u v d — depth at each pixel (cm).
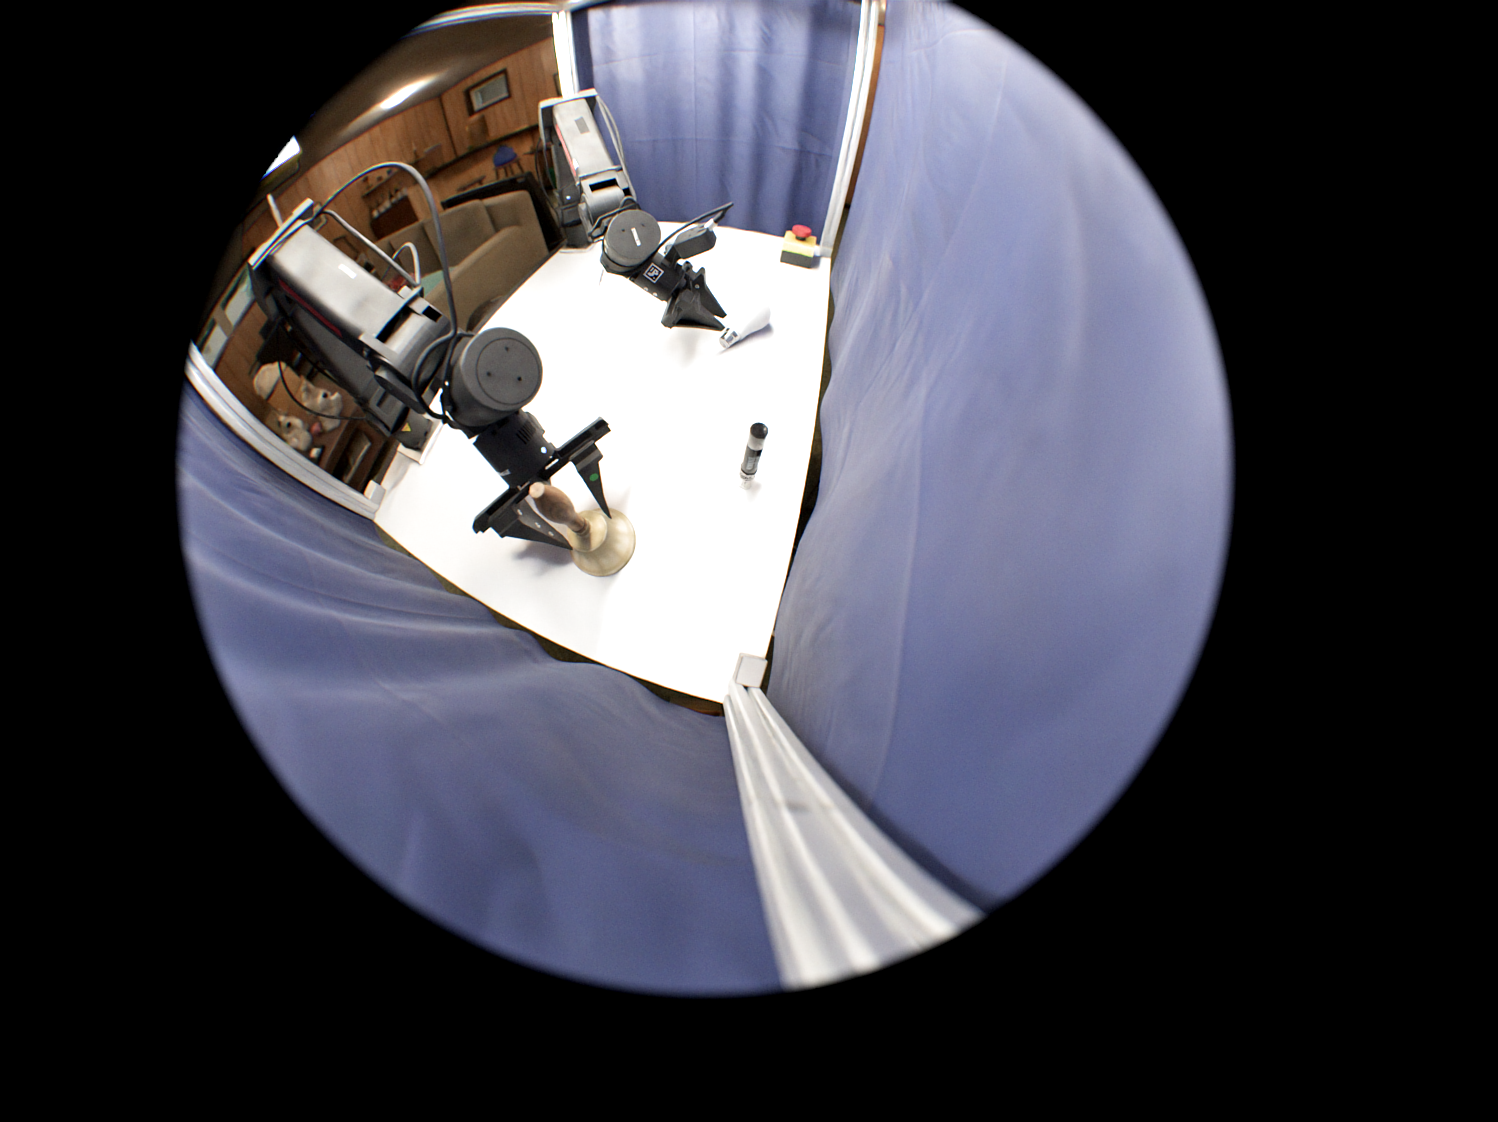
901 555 12.4
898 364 20.7
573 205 51.9
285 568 7.3
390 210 177.8
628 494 38.3
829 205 54.7
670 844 7.2
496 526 26.2
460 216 99.2
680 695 90.5
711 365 47.1
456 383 17.5
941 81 5.8
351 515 30.3
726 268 59.3
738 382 45.7
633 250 30.6
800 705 18.8
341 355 20.3
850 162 42.3
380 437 117.7
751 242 65.2
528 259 134.7
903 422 17.4
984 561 7.1
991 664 5.3
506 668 20.8
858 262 35.3
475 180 173.9
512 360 19.2
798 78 29.0
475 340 16.8
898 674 9.5
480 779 6.3
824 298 55.5
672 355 48.0
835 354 45.7
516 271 131.2
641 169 57.6
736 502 37.9
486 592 32.6
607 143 51.0
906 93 12.5
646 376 46.2
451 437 42.1
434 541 34.9
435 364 19.5
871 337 26.8
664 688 91.5
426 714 7.9
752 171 53.2
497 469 25.3
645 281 38.5
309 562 10.2
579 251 63.9
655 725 21.2
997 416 8.0
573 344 49.6
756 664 27.9
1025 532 5.7
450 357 17.4
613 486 38.8
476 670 17.4
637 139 49.7
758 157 49.7
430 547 34.5
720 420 42.8
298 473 19.8
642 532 36.3
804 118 38.0
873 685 10.9
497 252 113.5
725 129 44.9
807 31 16.6
